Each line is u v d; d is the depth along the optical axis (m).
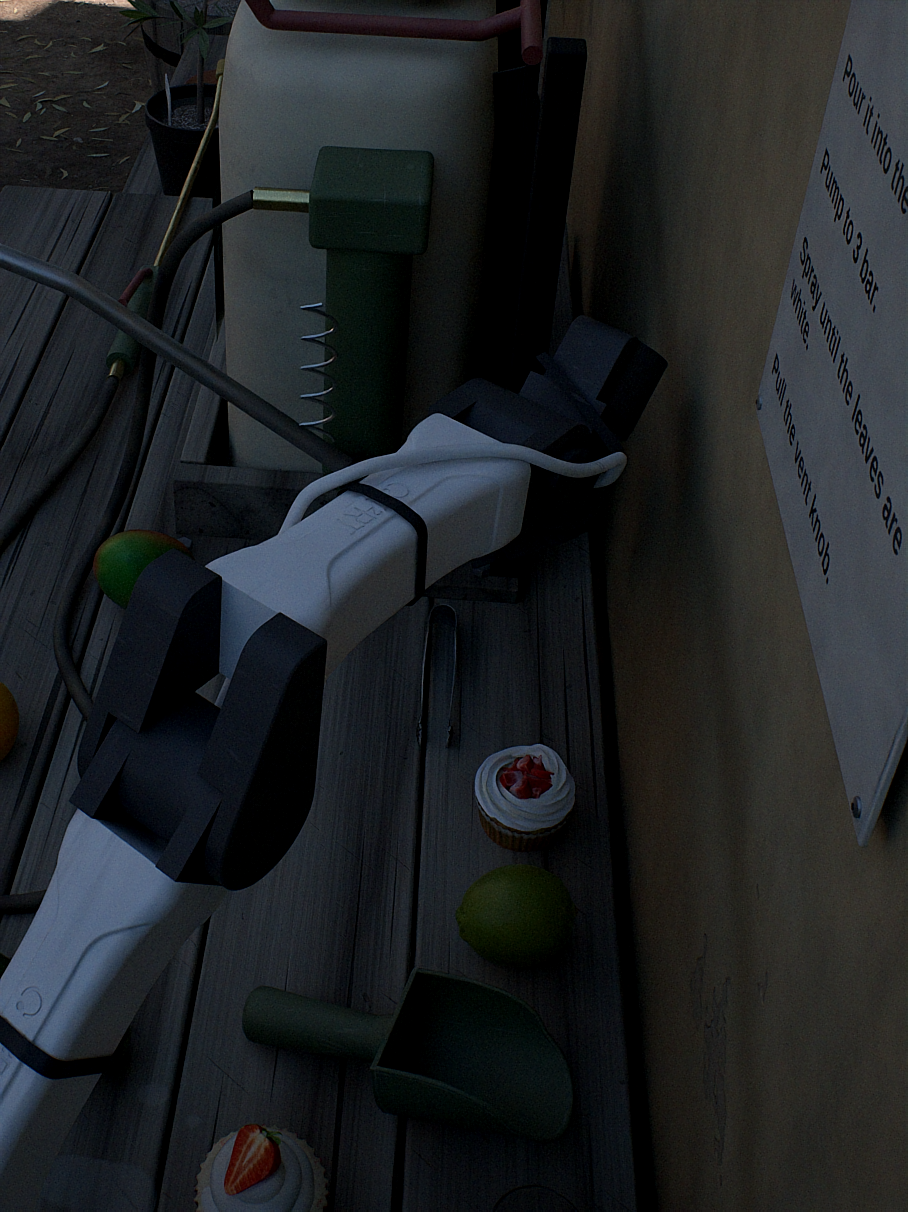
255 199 0.998
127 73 3.767
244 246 1.084
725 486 0.764
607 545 1.217
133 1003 0.658
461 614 1.161
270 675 0.609
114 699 0.654
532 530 0.784
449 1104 0.782
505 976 0.907
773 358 0.633
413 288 1.079
